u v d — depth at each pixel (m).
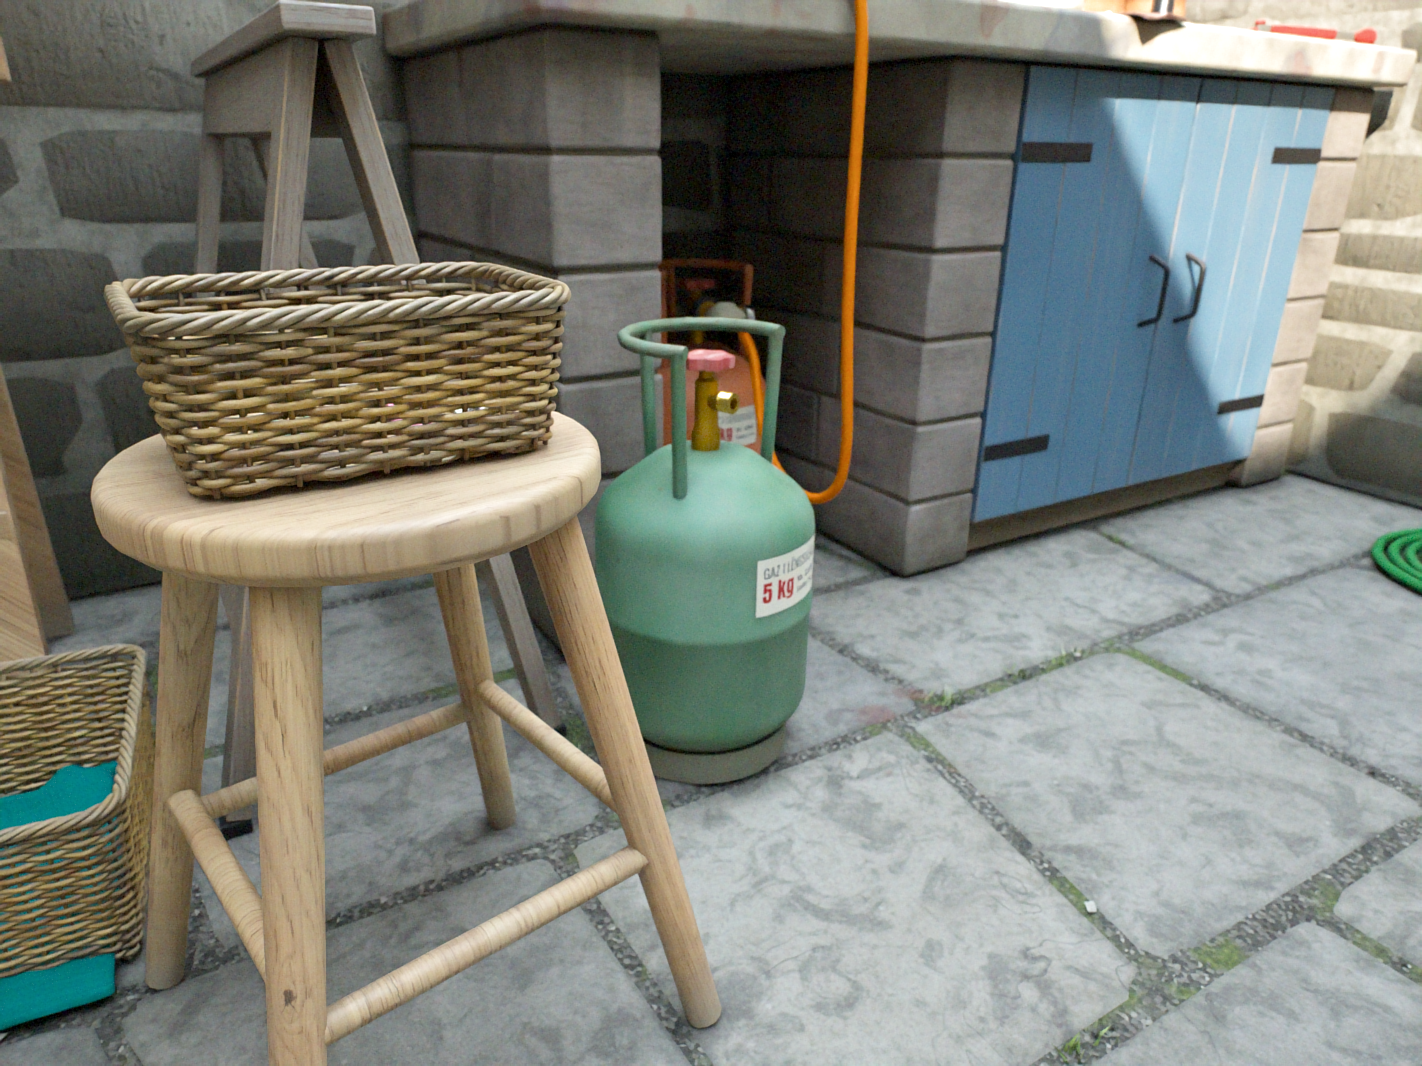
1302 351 1.898
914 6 1.142
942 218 1.322
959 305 1.391
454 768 1.048
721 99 1.694
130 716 0.845
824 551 1.640
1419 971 0.812
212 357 0.471
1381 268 1.854
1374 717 1.170
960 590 1.489
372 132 0.799
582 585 0.611
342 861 0.912
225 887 0.608
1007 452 1.542
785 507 0.951
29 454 1.340
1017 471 1.573
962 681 1.236
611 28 1.017
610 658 0.634
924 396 1.414
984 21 1.200
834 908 0.863
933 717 1.160
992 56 1.272
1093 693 1.215
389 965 0.795
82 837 0.727
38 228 1.264
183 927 0.756
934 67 1.276
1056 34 1.266
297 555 0.470
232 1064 0.709
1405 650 1.329
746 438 1.492
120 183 1.292
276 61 0.792
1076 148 1.403
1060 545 1.668
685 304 1.789
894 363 1.445
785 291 1.649
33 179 1.245
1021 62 1.309
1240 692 1.221
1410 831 0.980
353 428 0.526
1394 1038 0.743
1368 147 1.837
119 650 0.957
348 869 0.902
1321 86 1.704
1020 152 1.355
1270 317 1.800
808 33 1.085
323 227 1.437
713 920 0.848
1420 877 0.913
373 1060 0.713
